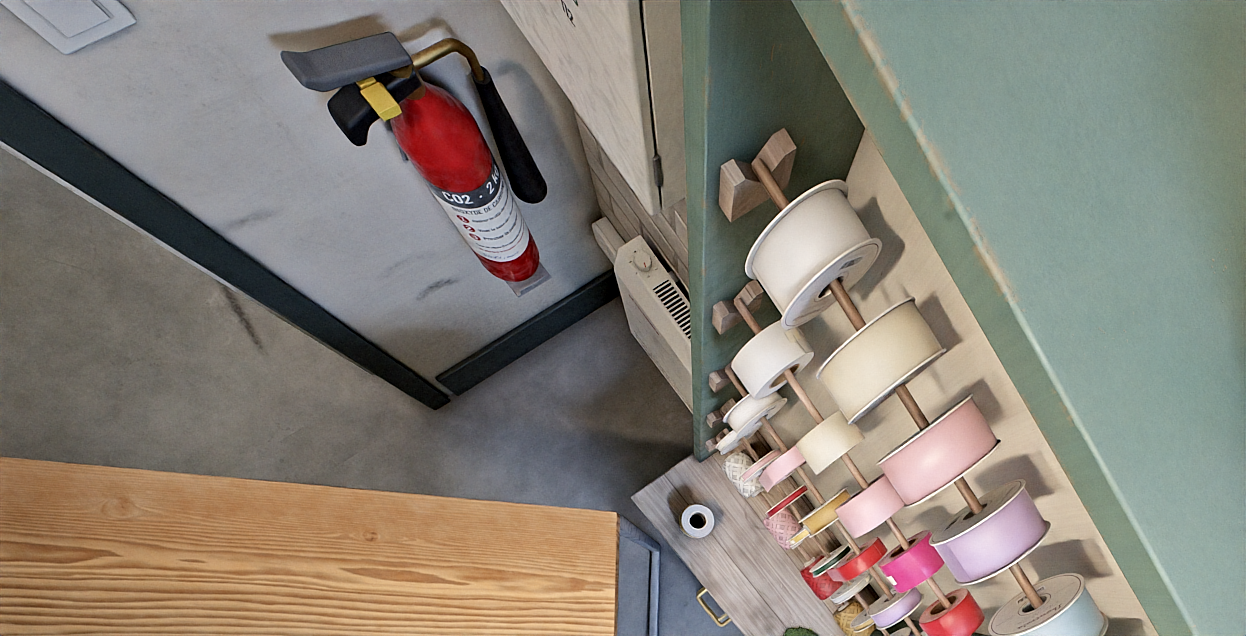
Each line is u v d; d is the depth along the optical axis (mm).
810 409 615
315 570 759
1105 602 636
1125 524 212
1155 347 203
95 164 666
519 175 954
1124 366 200
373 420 1554
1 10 537
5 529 671
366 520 769
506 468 1655
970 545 441
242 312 1454
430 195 1005
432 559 795
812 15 174
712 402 910
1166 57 192
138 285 1393
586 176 1207
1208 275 206
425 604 799
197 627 731
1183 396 208
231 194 800
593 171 1196
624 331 1704
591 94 547
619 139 565
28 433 1366
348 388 1531
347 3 699
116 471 693
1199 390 210
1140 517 209
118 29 589
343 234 963
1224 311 210
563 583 845
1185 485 213
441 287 1216
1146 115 192
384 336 1233
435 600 802
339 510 760
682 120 536
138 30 605
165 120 684
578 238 1366
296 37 695
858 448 926
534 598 837
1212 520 218
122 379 1403
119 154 684
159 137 694
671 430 1770
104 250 1370
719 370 777
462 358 1484
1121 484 205
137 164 703
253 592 743
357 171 885
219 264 858
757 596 1406
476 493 1640
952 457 415
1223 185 204
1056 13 180
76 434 1390
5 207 1316
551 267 1395
